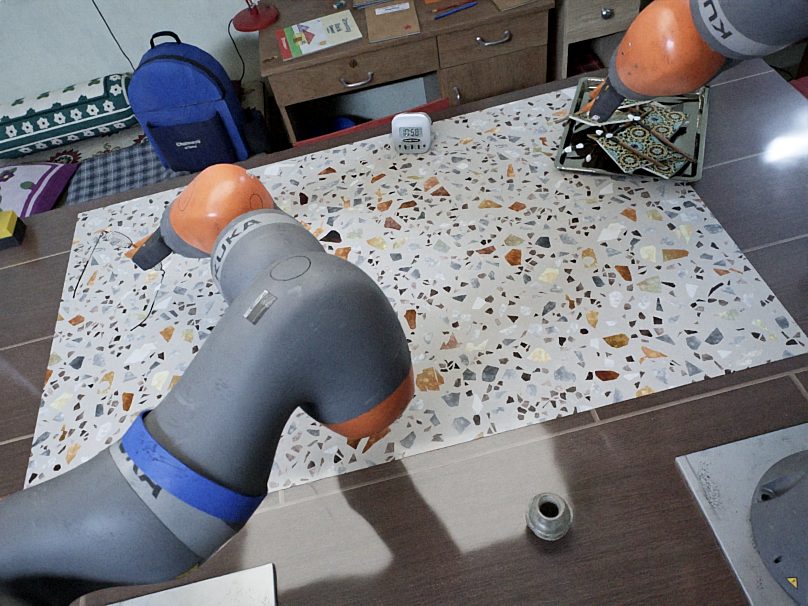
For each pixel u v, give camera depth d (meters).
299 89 2.079
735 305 1.028
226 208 0.830
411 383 0.628
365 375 0.568
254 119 2.183
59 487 0.512
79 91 2.314
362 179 1.372
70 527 0.490
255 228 0.717
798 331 0.981
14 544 0.489
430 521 0.888
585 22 2.078
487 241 1.201
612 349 1.013
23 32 2.278
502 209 1.248
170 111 2.011
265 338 0.519
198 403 0.520
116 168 2.258
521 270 1.144
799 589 0.738
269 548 0.899
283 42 2.079
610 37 2.318
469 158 1.360
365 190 1.348
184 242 0.912
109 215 1.432
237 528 0.546
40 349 1.209
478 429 0.963
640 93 0.895
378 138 1.454
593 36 2.122
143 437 0.514
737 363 0.964
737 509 0.825
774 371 0.947
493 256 1.175
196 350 1.146
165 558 0.502
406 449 0.961
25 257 1.388
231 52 2.470
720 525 0.817
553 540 0.846
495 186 1.293
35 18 2.248
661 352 0.996
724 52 0.682
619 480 0.882
